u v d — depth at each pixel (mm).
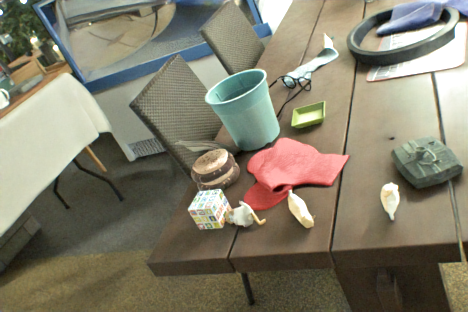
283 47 1655
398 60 1154
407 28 1304
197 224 896
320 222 777
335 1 1886
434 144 792
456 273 1437
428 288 1086
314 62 1393
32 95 2321
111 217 2682
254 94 1007
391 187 689
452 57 1070
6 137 2107
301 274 1699
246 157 1075
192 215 884
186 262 843
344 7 1764
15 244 2765
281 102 1257
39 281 2409
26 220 2876
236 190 971
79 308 2074
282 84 1363
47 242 2746
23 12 7424
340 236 730
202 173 990
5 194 2054
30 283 2429
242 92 1144
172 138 1331
